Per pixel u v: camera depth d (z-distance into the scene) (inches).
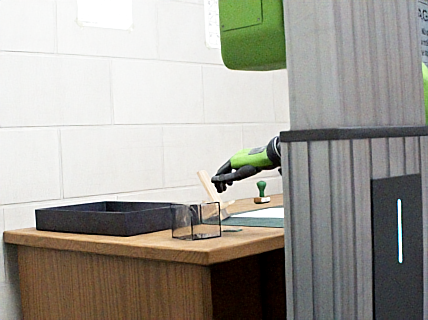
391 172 40.52
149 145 90.37
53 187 79.26
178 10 94.75
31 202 76.99
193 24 96.87
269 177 108.57
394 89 41.95
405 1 43.14
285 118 111.98
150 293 61.09
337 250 37.90
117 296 63.92
